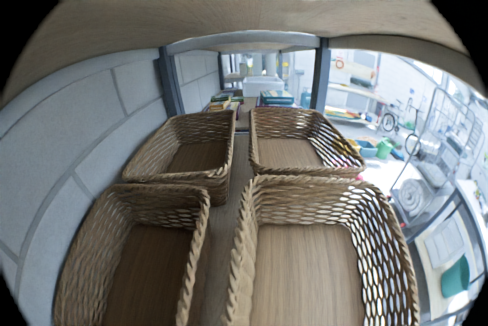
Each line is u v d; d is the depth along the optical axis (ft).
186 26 0.684
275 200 0.891
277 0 0.368
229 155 0.966
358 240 0.790
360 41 0.596
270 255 0.857
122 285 0.670
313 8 0.390
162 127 1.460
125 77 0.948
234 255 0.511
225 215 1.106
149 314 0.571
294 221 1.037
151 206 0.895
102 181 0.896
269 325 0.565
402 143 8.068
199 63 2.650
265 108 1.616
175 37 0.924
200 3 0.365
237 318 0.434
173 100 1.635
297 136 1.808
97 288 0.528
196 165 1.518
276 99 2.011
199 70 2.715
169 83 1.476
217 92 4.335
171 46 1.192
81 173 0.684
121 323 0.477
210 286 0.749
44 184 0.369
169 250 0.889
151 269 0.784
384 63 8.570
